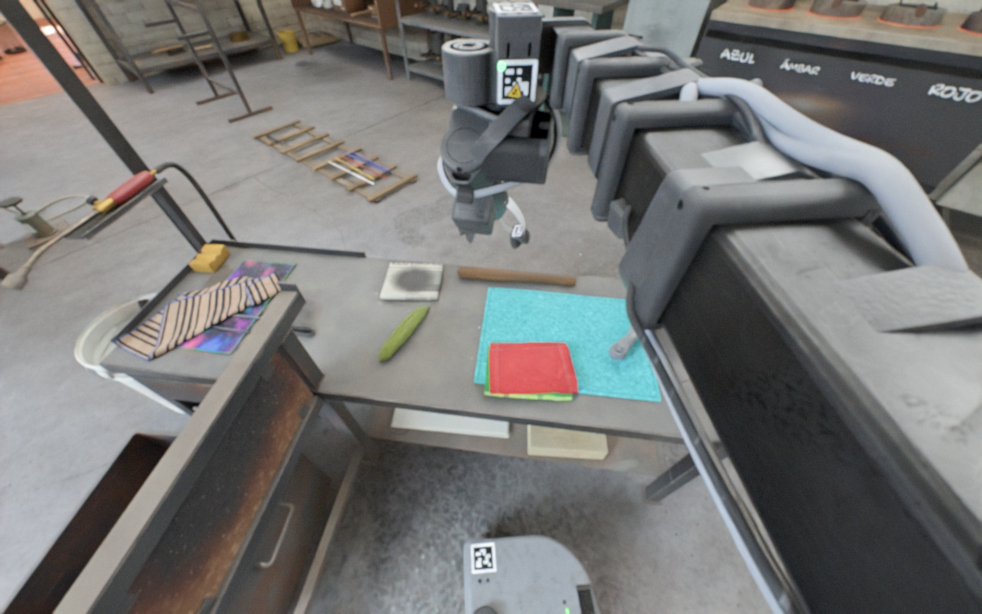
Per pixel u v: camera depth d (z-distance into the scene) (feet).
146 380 2.931
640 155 0.476
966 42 4.534
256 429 2.092
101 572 1.353
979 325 0.256
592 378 2.675
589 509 3.632
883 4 6.203
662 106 0.481
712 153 0.434
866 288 0.275
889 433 0.208
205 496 1.778
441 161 1.105
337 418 3.055
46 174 8.069
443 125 9.641
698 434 0.355
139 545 1.441
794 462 0.263
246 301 3.152
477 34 9.473
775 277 0.289
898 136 5.359
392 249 6.300
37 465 3.945
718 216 0.328
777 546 0.284
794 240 0.319
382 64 13.105
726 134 0.473
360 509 3.644
